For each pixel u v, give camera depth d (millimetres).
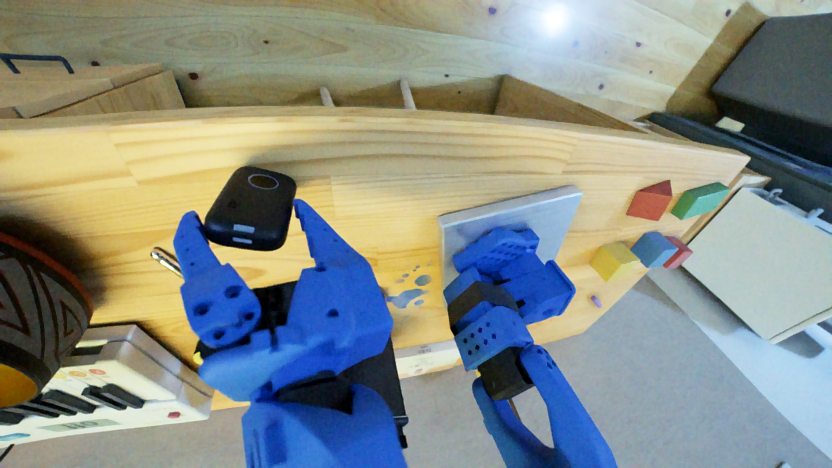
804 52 746
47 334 134
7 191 123
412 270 277
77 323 159
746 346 649
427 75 764
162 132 132
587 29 761
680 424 479
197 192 161
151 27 510
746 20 827
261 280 232
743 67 900
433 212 228
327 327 81
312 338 78
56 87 326
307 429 60
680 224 371
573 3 699
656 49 851
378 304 100
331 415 67
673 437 459
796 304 550
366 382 261
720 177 310
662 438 457
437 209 226
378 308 99
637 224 333
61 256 160
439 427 452
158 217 165
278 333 72
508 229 244
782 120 836
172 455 358
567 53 805
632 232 345
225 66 615
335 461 55
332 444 58
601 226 312
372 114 166
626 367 575
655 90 979
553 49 788
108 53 513
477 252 235
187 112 141
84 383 208
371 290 103
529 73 828
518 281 235
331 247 120
